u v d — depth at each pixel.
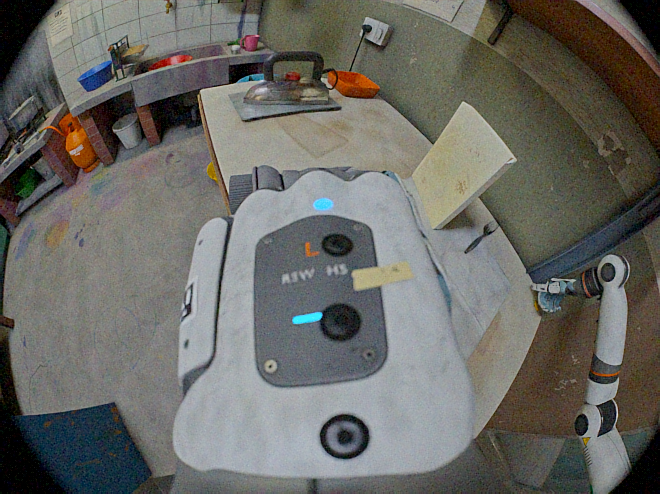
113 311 0.701
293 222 0.057
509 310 0.370
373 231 0.052
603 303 0.187
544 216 0.384
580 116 0.214
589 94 0.169
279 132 0.420
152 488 0.315
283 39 1.014
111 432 0.344
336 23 0.646
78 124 0.647
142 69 0.886
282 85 0.418
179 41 0.938
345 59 0.724
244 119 0.401
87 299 0.649
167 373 0.689
